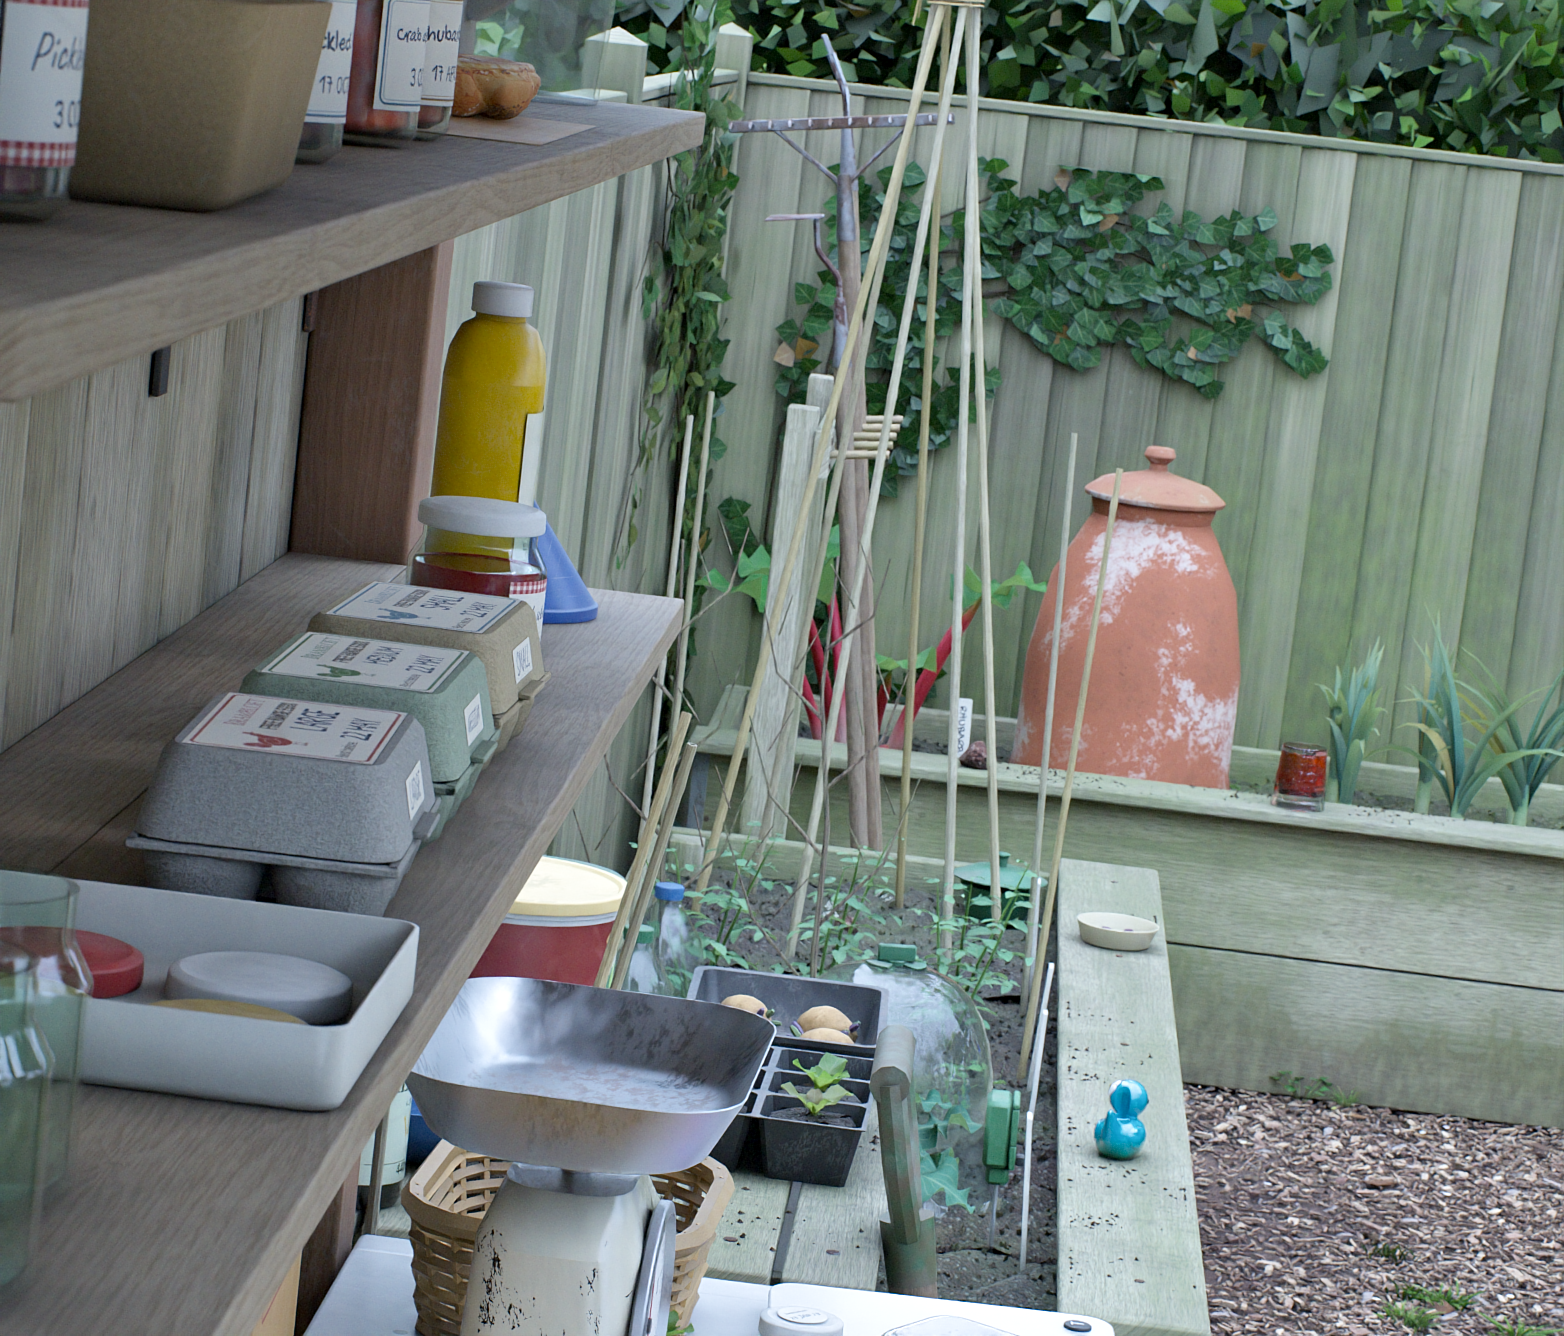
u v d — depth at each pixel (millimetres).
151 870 1702
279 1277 1324
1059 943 5838
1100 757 7266
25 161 1145
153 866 1700
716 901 5595
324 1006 1556
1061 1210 4533
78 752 2023
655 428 6818
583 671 2415
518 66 2181
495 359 2406
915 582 6153
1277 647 7809
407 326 2723
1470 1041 7088
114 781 1966
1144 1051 5269
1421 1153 6859
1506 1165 6855
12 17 1134
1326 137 7707
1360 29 7928
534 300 4959
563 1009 2540
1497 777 7824
